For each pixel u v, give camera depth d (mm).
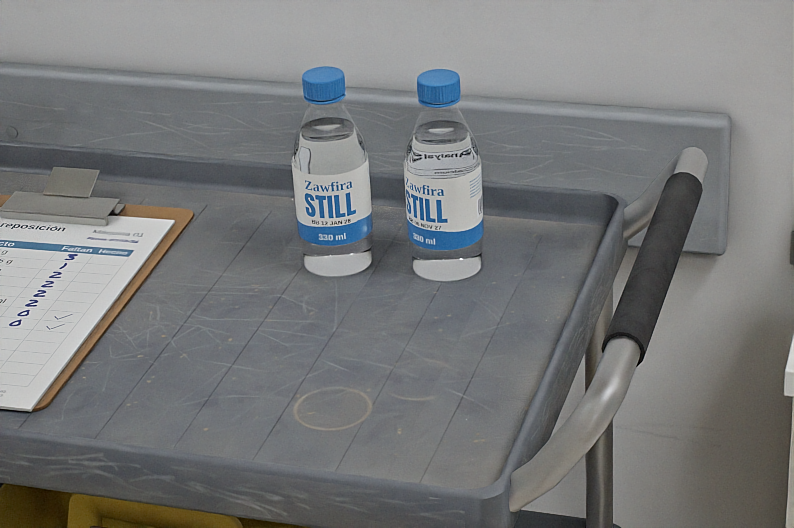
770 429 1698
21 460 1276
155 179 1657
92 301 1465
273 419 1311
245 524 1660
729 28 1523
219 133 1695
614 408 1155
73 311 1453
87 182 1615
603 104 1590
